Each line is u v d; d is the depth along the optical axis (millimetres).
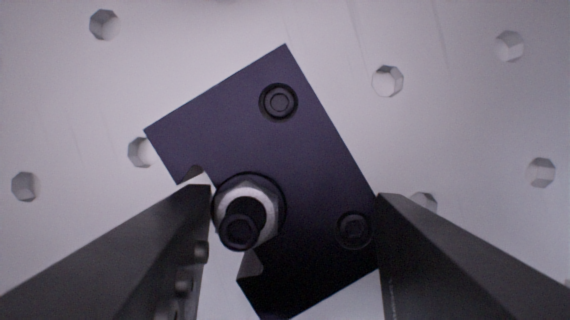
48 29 166
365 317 174
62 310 50
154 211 94
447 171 170
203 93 129
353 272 133
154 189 170
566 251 172
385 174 170
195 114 130
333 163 131
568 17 166
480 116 168
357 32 166
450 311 73
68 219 171
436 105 168
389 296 110
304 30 166
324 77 167
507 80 167
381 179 170
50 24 166
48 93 168
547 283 66
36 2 165
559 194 170
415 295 91
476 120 168
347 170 131
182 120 130
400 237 103
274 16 166
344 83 168
